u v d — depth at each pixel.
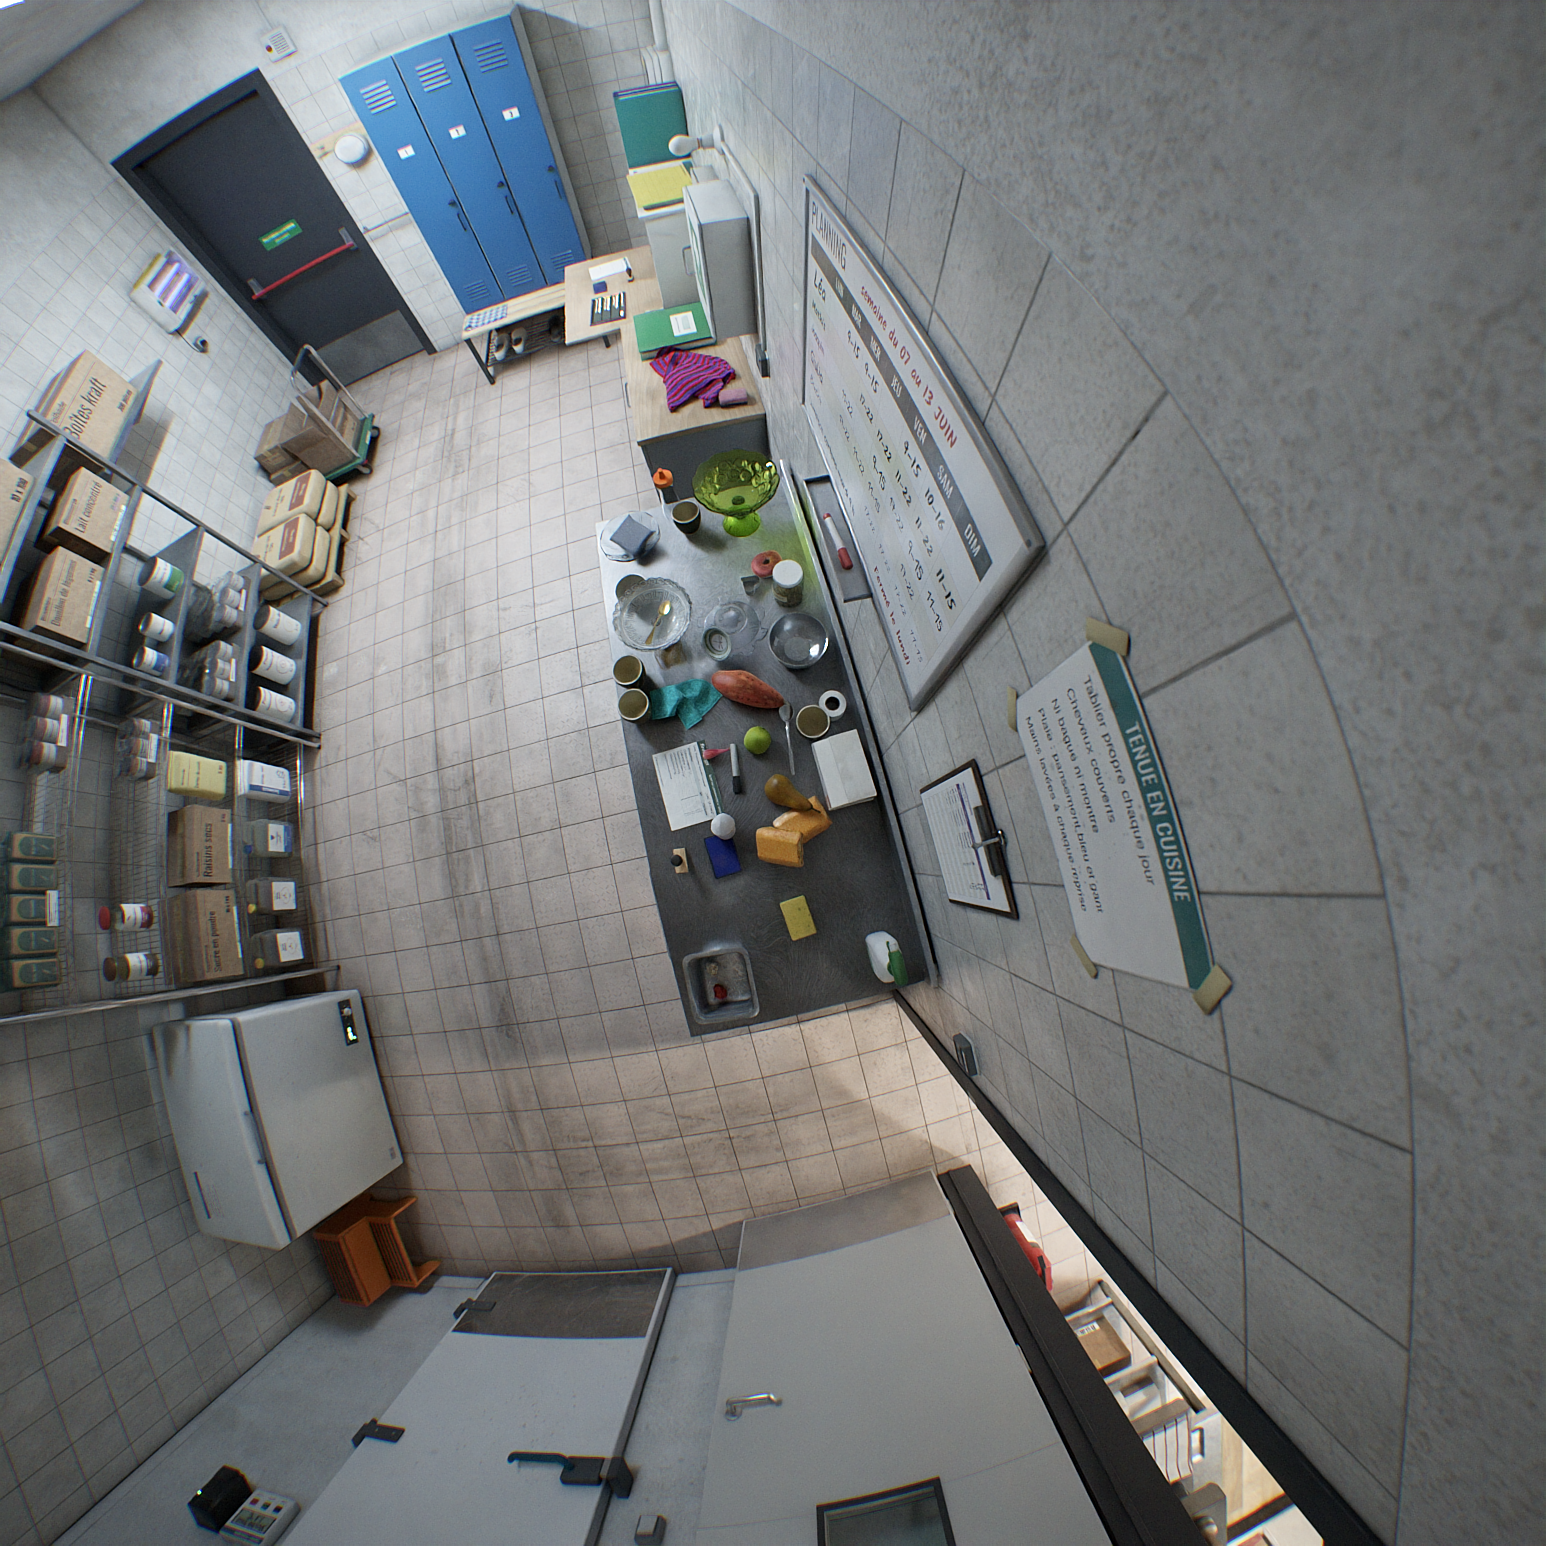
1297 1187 0.205
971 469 0.484
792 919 1.261
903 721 1.033
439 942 2.122
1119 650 0.351
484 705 2.370
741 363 1.735
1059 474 0.360
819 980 1.258
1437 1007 0.134
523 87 1.376
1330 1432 0.126
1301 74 0.077
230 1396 0.752
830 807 1.268
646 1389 1.120
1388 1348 0.114
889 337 0.551
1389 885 0.163
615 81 1.669
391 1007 2.045
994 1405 0.720
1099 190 0.198
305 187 1.584
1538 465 0.074
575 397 2.813
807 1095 1.982
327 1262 1.379
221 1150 1.115
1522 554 0.087
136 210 1.109
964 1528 0.450
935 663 0.756
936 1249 1.374
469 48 1.125
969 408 0.444
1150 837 0.358
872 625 1.082
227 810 1.664
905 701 0.984
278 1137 1.270
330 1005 1.805
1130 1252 0.413
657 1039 2.039
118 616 1.422
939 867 1.010
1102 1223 0.482
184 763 1.493
